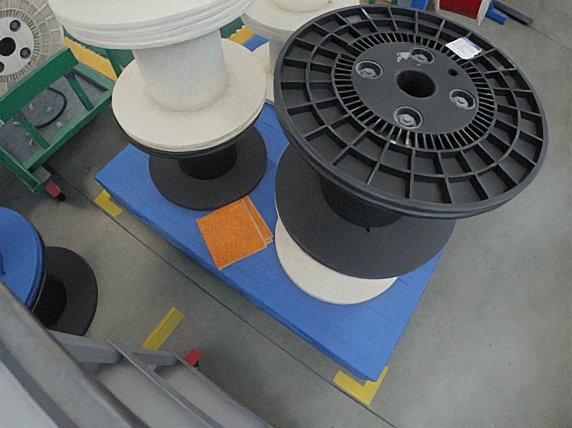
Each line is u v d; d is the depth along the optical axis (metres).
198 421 0.492
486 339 0.993
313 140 0.396
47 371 0.149
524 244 1.142
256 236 0.964
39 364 0.150
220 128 0.734
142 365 0.509
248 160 1.059
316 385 0.931
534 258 1.118
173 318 1.003
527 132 0.399
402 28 0.504
